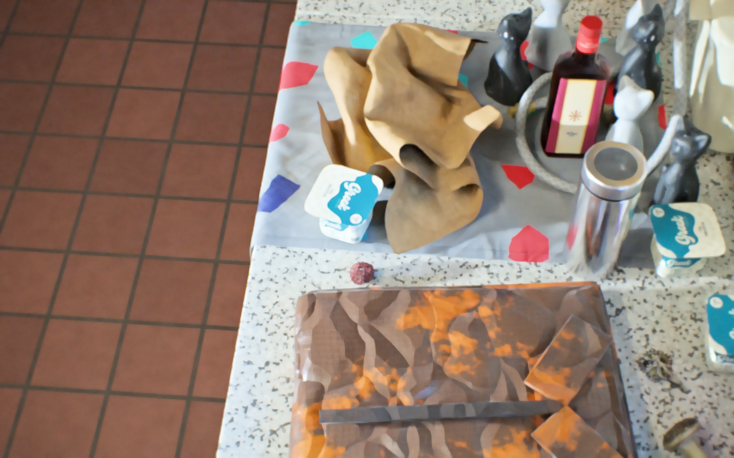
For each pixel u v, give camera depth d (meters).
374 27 1.232
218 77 2.434
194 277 2.111
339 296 0.965
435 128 1.123
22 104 2.388
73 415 1.935
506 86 1.134
